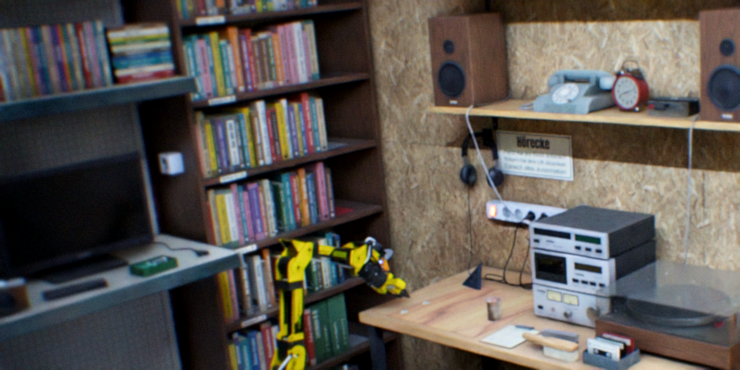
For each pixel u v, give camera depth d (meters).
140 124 3.330
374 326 3.192
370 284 3.105
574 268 2.899
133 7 3.204
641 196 3.082
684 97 2.770
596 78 2.978
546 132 3.266
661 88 2.936
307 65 3.527
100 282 2.813
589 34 3.055
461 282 3.428
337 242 3.739
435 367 3.942
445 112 3.237
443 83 3.215
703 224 2.961
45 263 2.891
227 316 3.407
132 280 2.878
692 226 2.988
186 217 3.321
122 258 3.123
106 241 3.015
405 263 3.901
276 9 3.402
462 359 3.824
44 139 3.056
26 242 2.842
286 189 3.532
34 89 2.725
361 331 4.057
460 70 3.155
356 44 3.719
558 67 3.166
